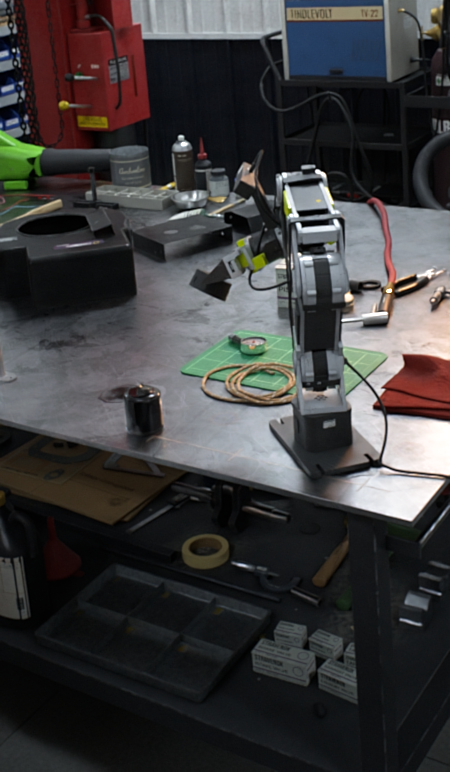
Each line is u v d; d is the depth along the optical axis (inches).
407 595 97.08
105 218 114.29
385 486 71.85
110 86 169.03
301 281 69.09
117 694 92.32
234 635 96.77
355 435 77.72
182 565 107.57
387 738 78.20
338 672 88.82
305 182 76.43
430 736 85.11
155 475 122.89
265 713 87.55
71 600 101.92
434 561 104.63
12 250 110.99
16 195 150.87
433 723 85.43
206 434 80.77
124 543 110.81
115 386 89.86
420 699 87.69
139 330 100.92
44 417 85.72
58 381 91.86
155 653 95.41
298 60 201.88
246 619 98.71
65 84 171.22
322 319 72.65
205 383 89.01
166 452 78.72
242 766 98.11
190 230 122.43
